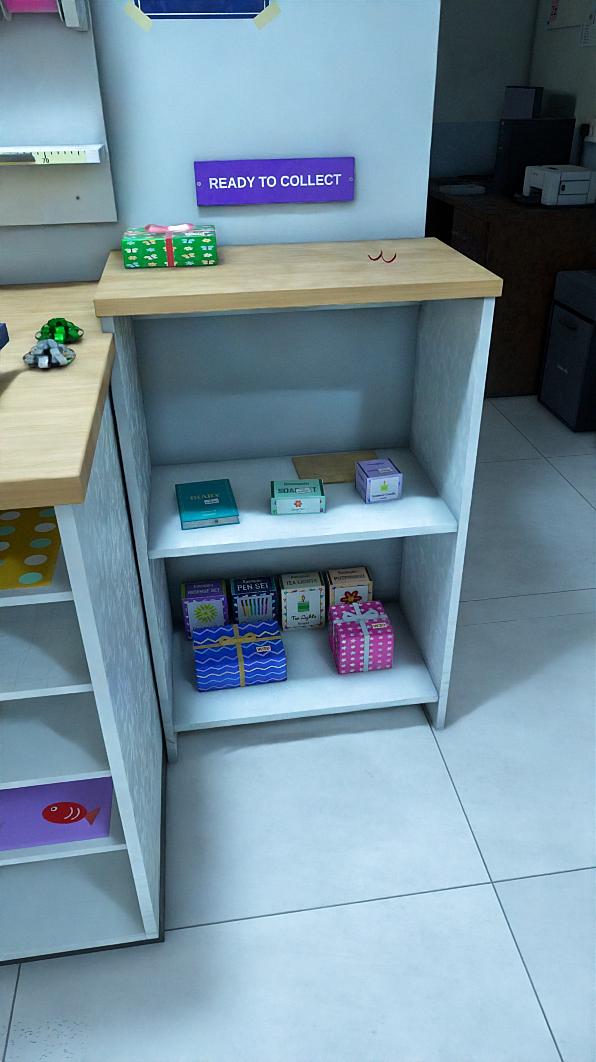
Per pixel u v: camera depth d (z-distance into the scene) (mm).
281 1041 1106
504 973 1185
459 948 1220
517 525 2353
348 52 1240
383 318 1481
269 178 1309
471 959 1204
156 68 1212
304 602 1727
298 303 1093
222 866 1351
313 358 1503
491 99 3744
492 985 1170
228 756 1569
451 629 1478
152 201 1312
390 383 1555
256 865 1352
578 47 3239
